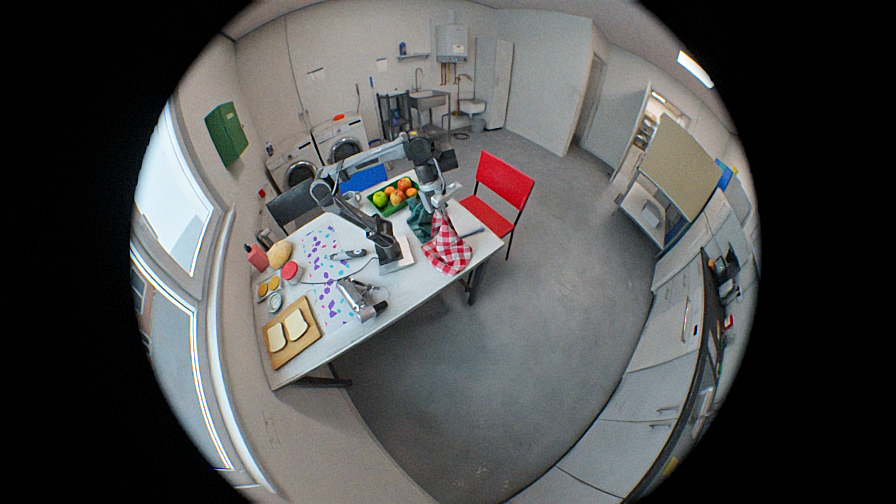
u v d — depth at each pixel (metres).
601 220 1.958
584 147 3.255
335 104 1.838
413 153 0.427
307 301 0.656
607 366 1.045
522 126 3.118
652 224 1.631
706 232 0.548
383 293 0.695
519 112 2.961
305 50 0.980
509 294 1.473
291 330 0.560
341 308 0.655
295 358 0.526
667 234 1.681
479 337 1.292
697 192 0.704
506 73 2.378
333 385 0.870
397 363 1.188
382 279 0.728
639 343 0.987
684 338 0.463
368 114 2.248
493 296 1.468
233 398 0.221
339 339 0.589
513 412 0.967
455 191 0.505
